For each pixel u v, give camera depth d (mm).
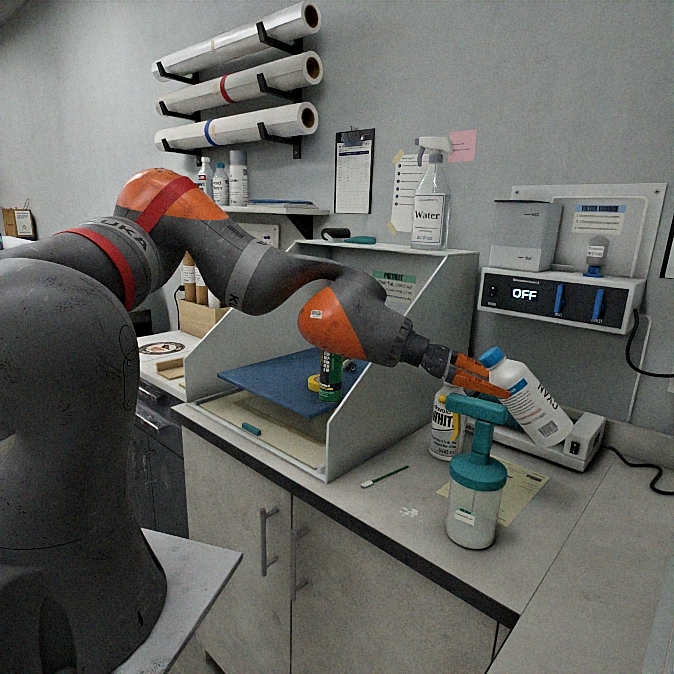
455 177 1213
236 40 1507
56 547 460
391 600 787
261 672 1158
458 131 1184
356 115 1391
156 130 2183
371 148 1369
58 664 484
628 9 905
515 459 986
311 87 1490
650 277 962
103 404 447
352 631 876
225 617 1240
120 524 525
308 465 917
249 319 1295
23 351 397
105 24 2331
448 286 1070
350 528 792
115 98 2401
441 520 779
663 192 916
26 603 450
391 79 1288
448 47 1162
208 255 772
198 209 768
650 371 993
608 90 952
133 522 561
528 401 748
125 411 481
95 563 492
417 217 1131
